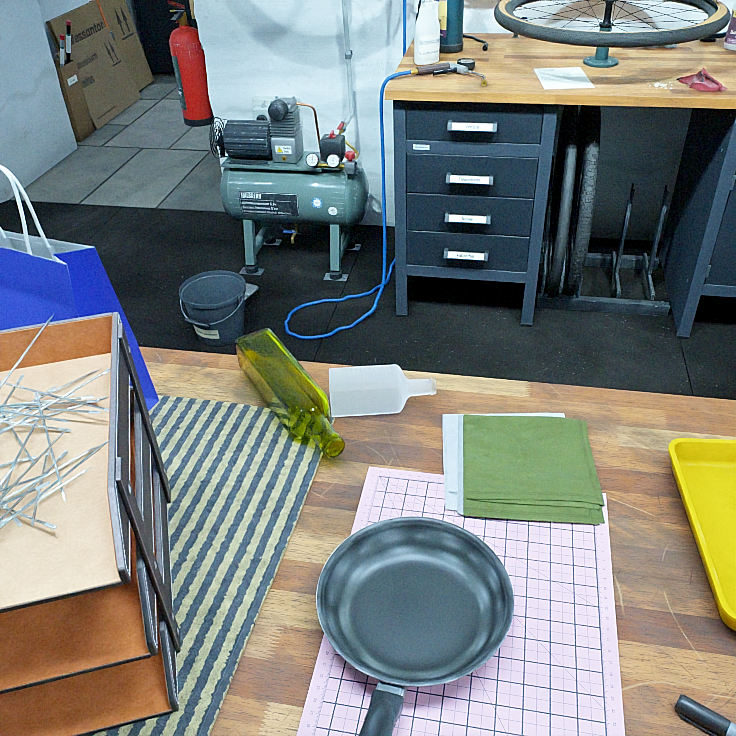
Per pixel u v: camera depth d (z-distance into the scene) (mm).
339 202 2806
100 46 4645
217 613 796
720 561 828
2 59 3606
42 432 727
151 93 5060
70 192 3779
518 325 2688
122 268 3129
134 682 729
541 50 2515
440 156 2357
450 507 901
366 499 921
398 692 684
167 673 706
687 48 2471
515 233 2469
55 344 806
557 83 2221
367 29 2839
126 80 4853
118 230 3415
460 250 2546
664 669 732
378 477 950
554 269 2513
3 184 3688
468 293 2874
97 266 922
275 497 926
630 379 2419
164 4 5106
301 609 801
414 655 746
